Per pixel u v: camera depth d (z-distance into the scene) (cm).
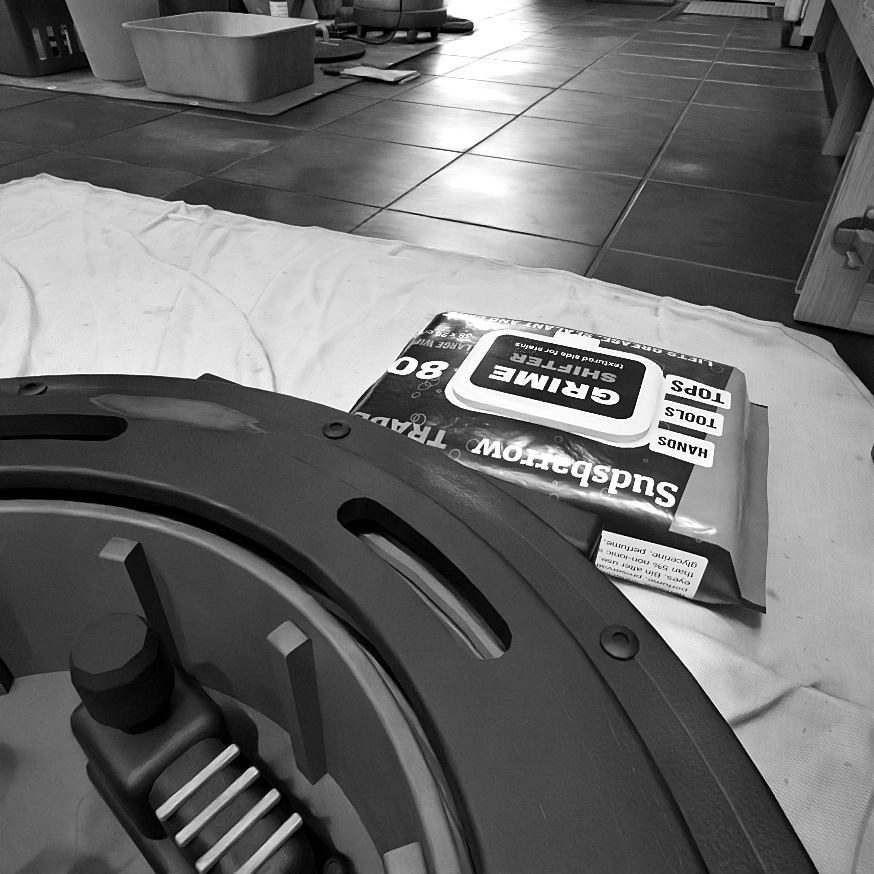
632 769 14.9
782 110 145.0
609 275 75.6
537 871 13.2
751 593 35.6
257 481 22.0
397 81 157.9
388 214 89.3
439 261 76.2
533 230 86.0
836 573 41.2
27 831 22.9
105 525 22.4
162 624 24.8
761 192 100.3
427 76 166.0
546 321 64.1
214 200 92.0
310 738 22.5
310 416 26.3
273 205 91.0
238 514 20.9
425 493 23.0
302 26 142.5
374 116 132.1
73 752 25.0
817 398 56.0
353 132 122.1
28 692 26.9
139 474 22.2
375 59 182.6
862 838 28.1
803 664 35.3
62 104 133.9
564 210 92.1
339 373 57.2
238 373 56.0
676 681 17.5
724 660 34.7
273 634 19.7
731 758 15.9
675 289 73.2
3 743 25.2
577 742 15.3
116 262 72.7
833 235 62.7
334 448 23.5
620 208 93.3
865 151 59.0
